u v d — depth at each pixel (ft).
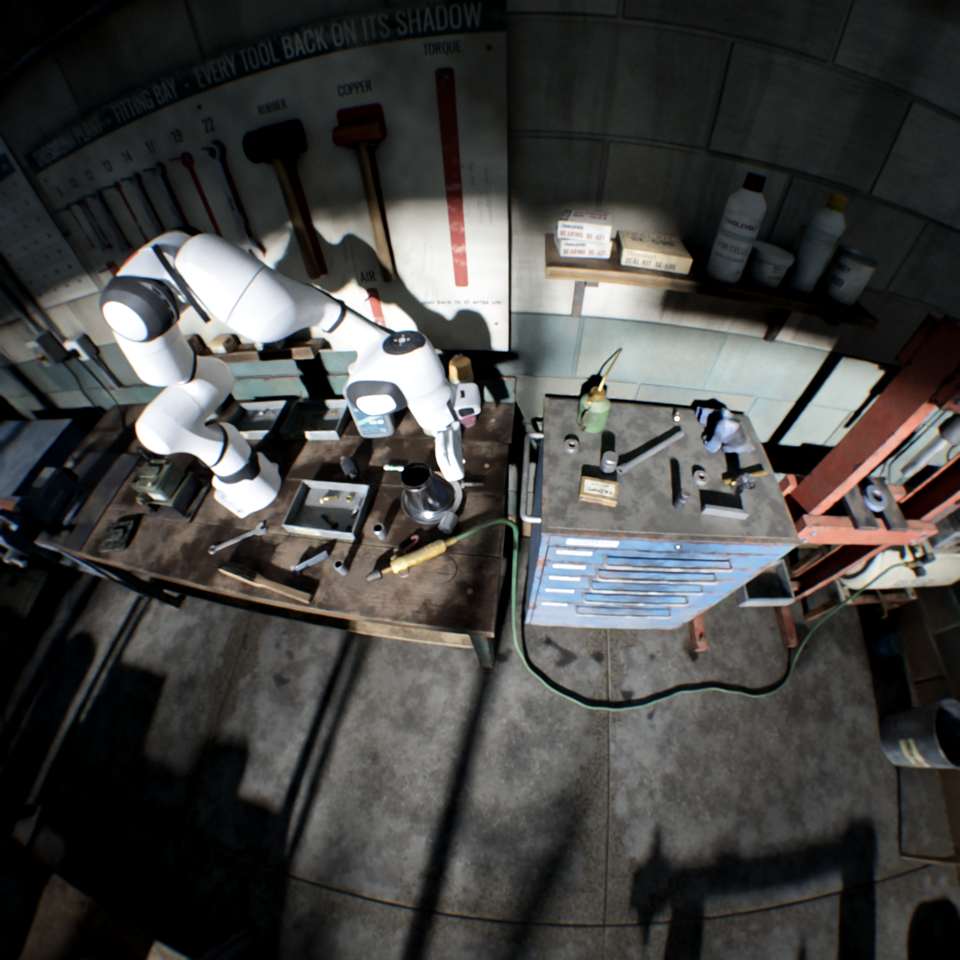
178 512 2.799
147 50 1.219
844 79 1.175
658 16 1.194
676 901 2.933
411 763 4.069
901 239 1.769
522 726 4.347
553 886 3.168
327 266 2.499
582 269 1.905
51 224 2.008
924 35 0.845
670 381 3.262
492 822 3.646
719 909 2.800
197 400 2.101
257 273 1.407
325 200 2.086
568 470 2.922
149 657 4.669
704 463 2.941
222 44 1.295
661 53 1.342
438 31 1.299
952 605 3.635
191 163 1.780
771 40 1.150
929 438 3.200
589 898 3.058
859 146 1.423
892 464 3.678
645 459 2.976
